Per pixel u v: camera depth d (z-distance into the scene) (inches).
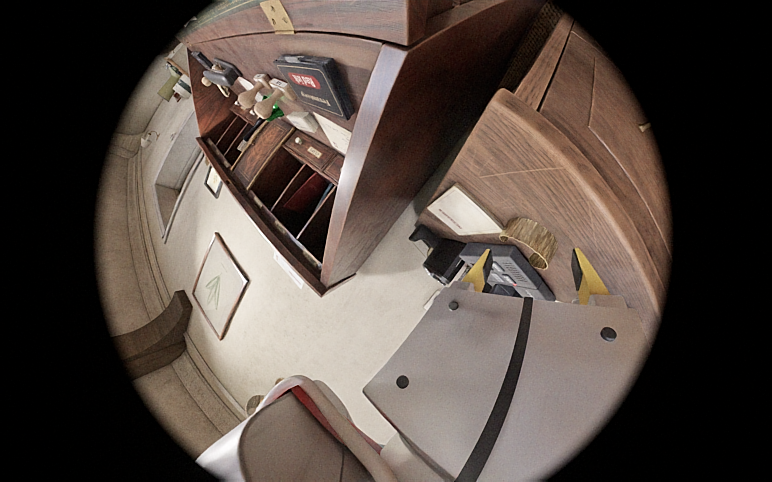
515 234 4.96
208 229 27.05
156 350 17.89
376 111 3.87
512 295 10.25
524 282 7.31
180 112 37.32
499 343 2.12
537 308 2.23
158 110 46.78
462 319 2.97
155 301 27.27
